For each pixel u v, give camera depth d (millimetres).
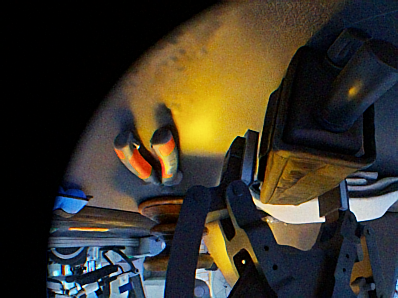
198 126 121
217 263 724
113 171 128
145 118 80
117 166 123
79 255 652
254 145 91
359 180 250
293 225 578
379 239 590
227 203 81
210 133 138
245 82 86
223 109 109
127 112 60
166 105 79
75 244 321
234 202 81
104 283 477
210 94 87
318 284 110
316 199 252
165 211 297
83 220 272
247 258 106
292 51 67
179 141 134
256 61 69
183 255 63
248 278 85
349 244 123
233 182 81
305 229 585
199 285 67
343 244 120
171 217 318
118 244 589
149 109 73
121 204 245
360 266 150
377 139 174
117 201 222
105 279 475
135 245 705
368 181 263
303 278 104
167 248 340
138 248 735
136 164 118
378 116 136
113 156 102
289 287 88
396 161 220
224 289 4532
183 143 140
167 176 166
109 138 73
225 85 83
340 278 114
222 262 716
